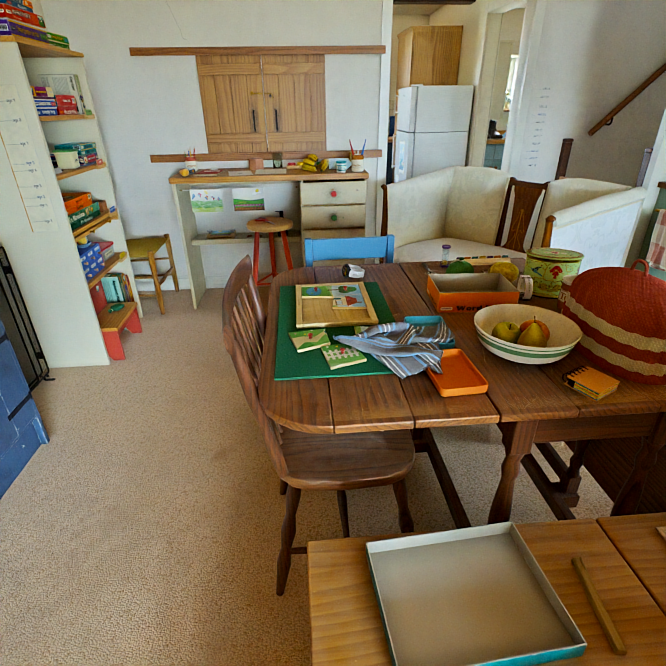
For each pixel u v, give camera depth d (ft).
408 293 4.647
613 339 3.166
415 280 4.981
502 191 9.200
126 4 8.682
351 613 2.648
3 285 6.755
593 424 3.146
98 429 6.493
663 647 2.458
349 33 9.197
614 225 7.221
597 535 3.098
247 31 9.041
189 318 9.869
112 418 6.719
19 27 6.025
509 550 2.991
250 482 5.532
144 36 8.943
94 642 3.899
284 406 2.938
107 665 3.736
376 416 2.826
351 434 4.094
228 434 6.350
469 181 9.642
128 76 9.238
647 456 3.338
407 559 2.943
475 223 9.700
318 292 4.564
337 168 9.194
